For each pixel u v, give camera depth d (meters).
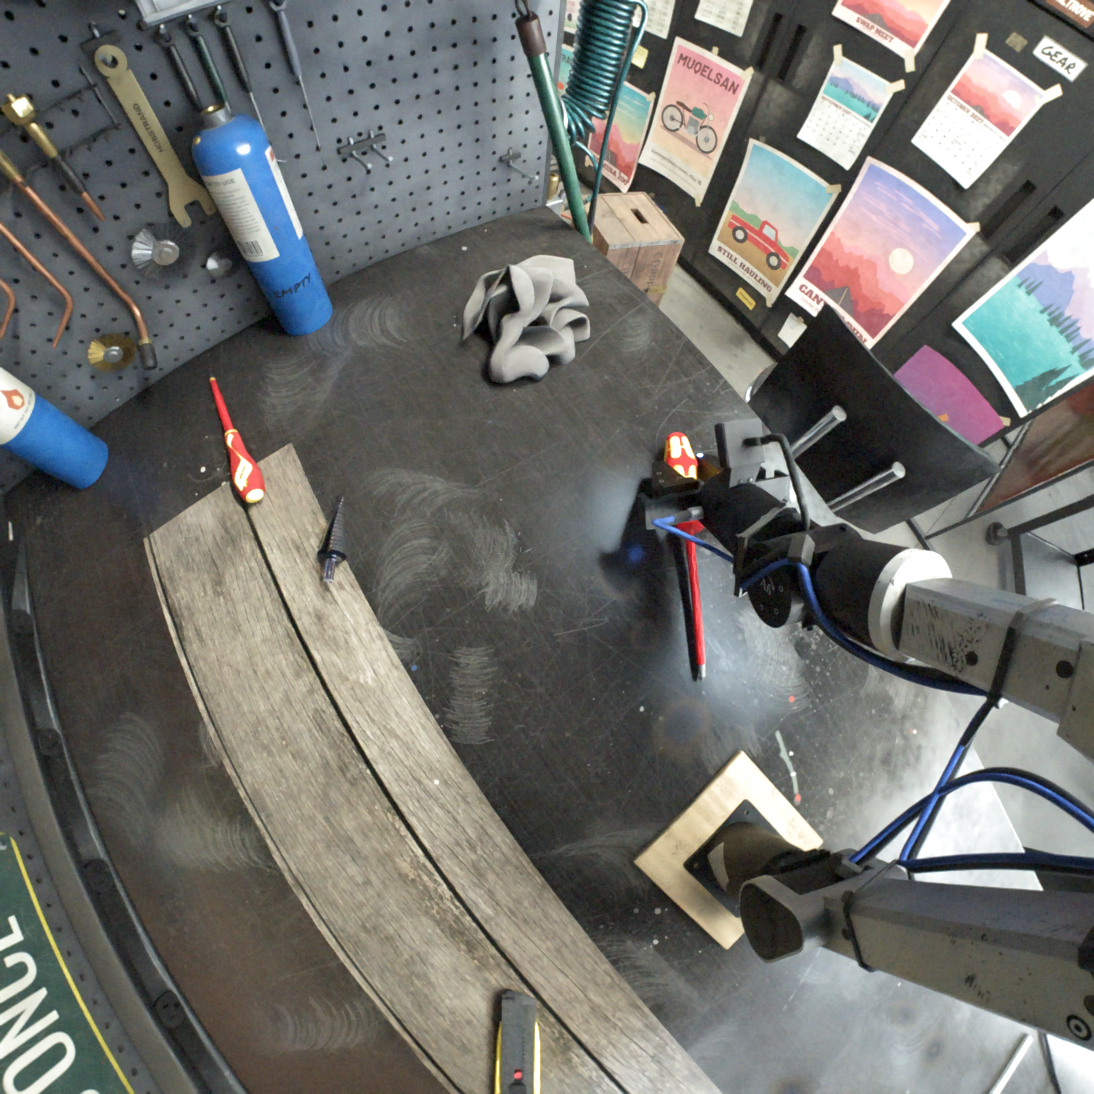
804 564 0.241
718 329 1.812
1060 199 0.598
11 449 0.314
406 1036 0.292
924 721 0.425
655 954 0.337
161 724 0.360
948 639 0.149
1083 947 0.071
